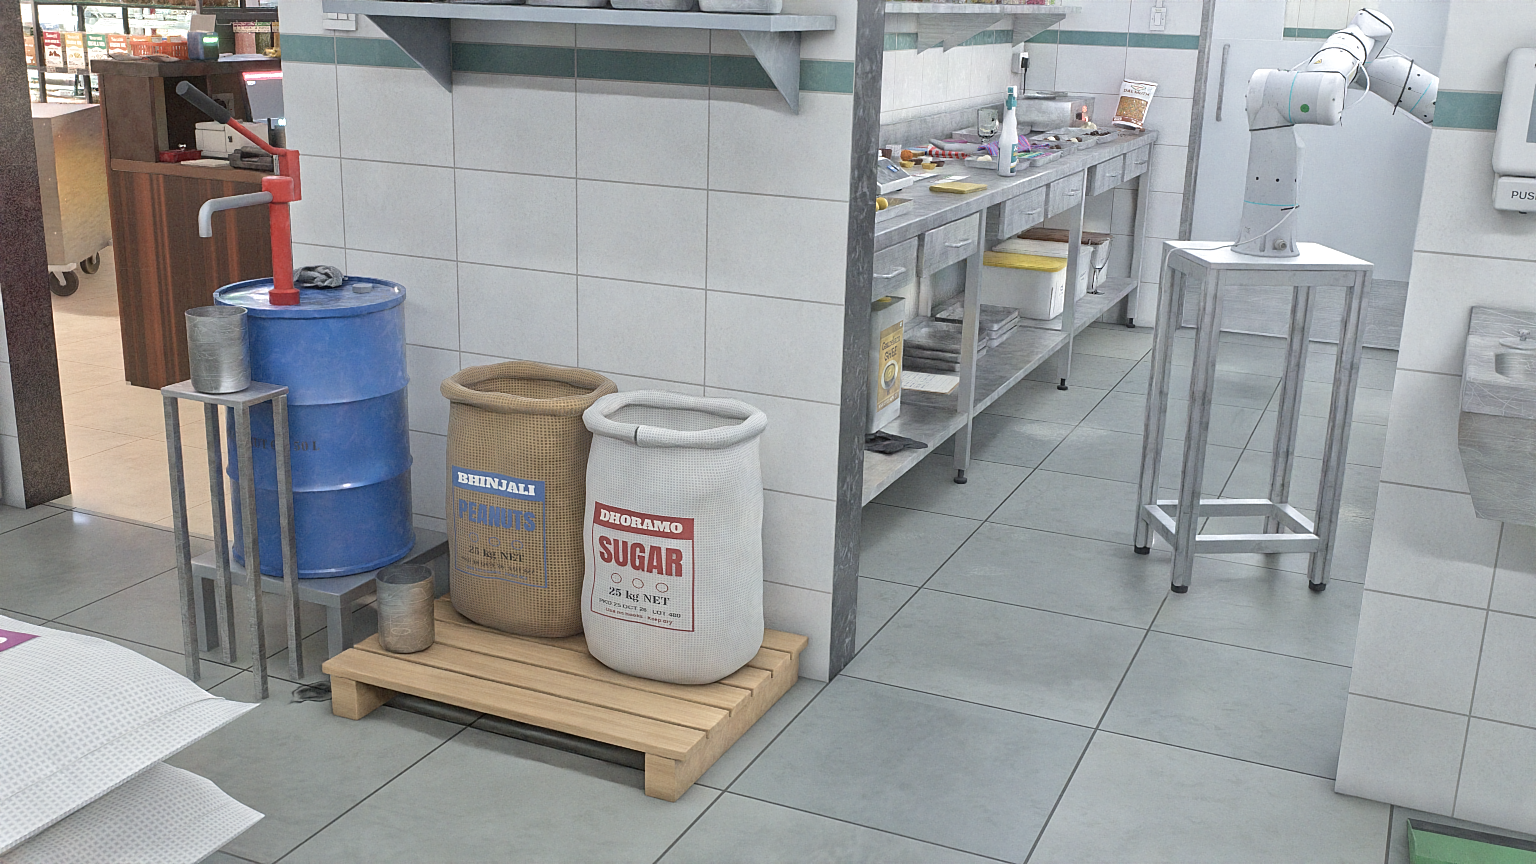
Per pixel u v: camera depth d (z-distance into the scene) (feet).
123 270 16.988
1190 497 11.952
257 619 9.760
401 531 10.577
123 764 4.900
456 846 8.306
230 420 10.128
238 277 16.337
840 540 10.233
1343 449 11.988
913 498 14.307
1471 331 8.191
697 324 10.149
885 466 12.818
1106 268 21.556
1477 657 8.643
